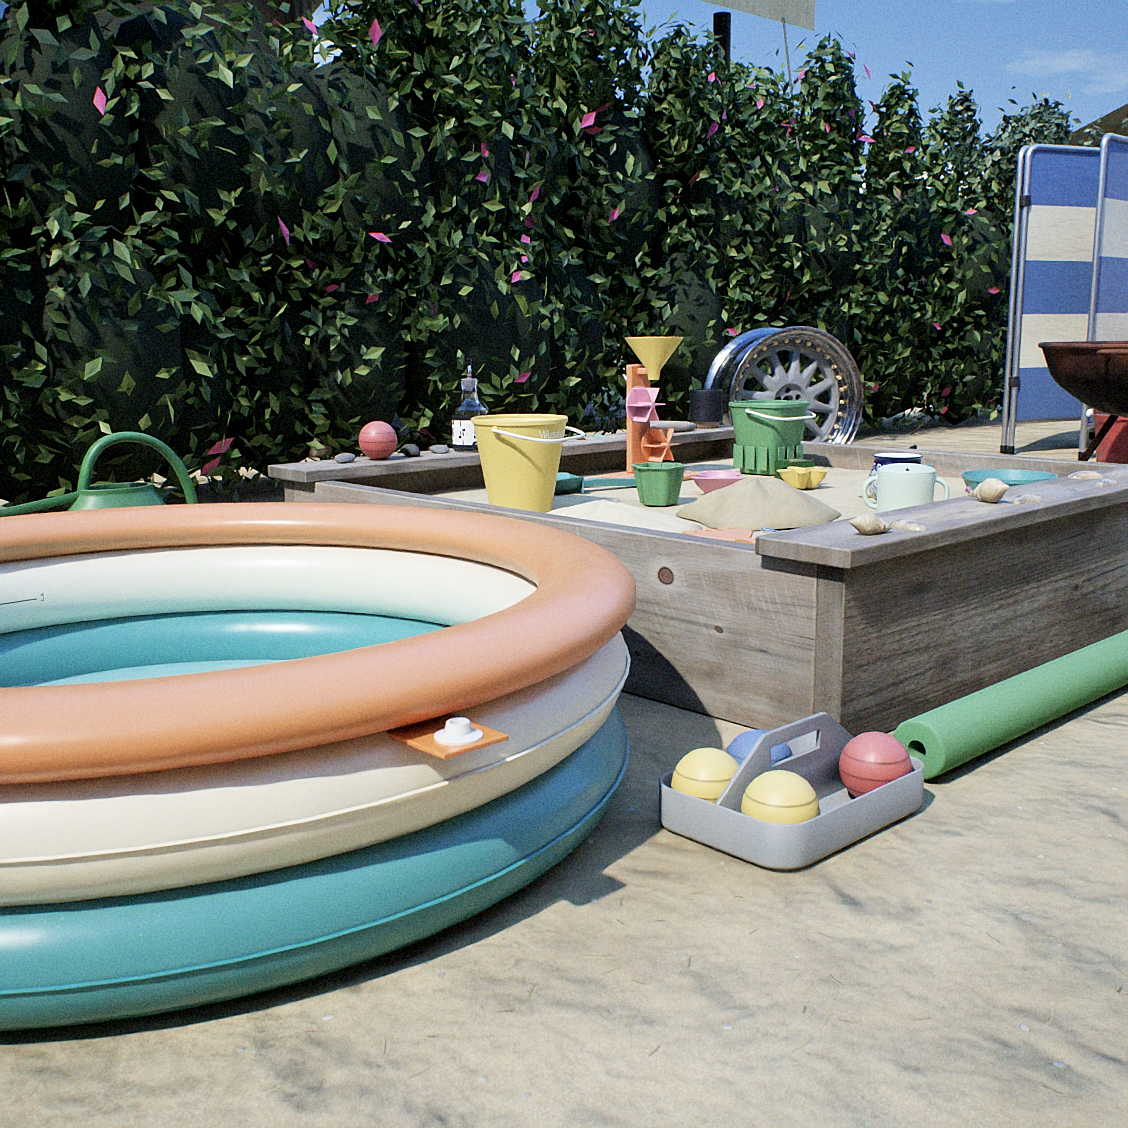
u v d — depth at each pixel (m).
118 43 3.034
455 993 0.894
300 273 3.302
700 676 1.515
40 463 2.966
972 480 2.228
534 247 4.090
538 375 3.901
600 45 4.118
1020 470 2.324
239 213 3.191
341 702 0.839
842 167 4.800
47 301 2.847
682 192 4.480
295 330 3.400
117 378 2.889
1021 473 2.322
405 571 1.589
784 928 0.986
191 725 0.793
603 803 1.107
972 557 1.529
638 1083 0.790
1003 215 5.775
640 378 2.497
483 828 0.968
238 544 1.675
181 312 2.919
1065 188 4.468
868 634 1.387
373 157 3.343
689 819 1.141
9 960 0.801
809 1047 0.824
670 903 1.033
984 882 1.062
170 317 2.801
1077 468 2.308
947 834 1.163
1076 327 4.602
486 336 3.632
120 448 2.961
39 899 0.810
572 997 0.890
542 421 1.993
